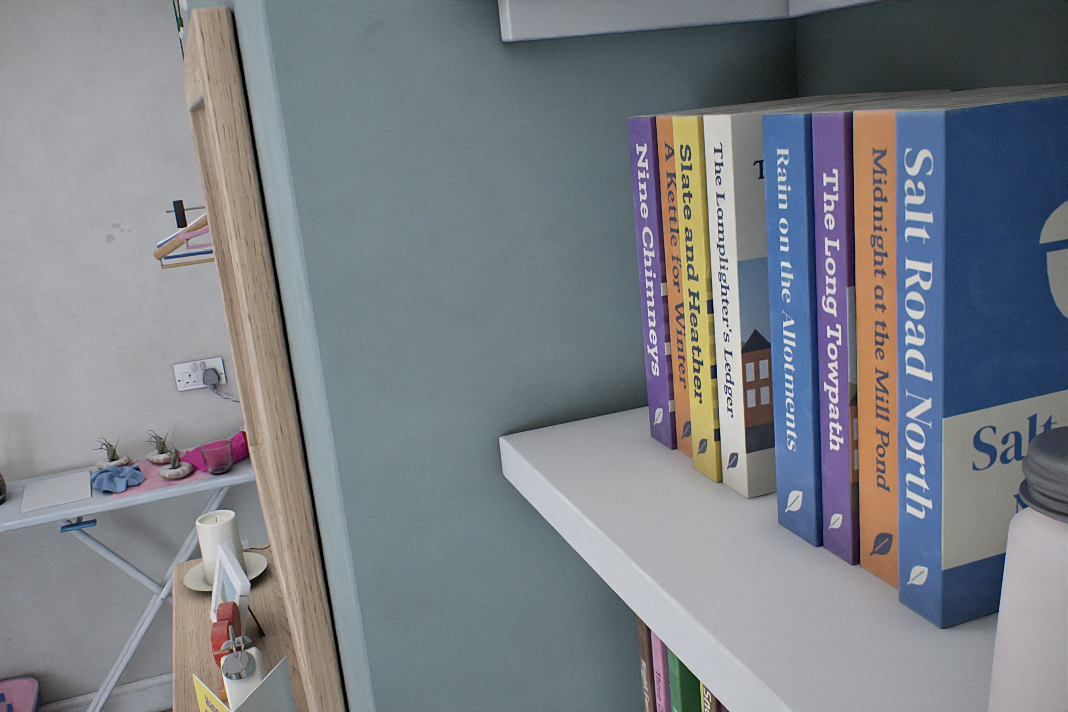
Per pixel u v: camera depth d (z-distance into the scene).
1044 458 0.276
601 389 0.694
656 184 0.574
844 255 0.417
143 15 2.912
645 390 0.705
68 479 2.952
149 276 3.066
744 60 0.677
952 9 0.548
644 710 0.710
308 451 0.811
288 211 0.615
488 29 0.617
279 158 0.610
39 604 3.162
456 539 0.682
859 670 0.374
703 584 0.449
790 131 0.432
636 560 0.478
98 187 2.968
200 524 1.760
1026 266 0.371
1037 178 0.364
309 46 0.585
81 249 2.988
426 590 0.682
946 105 0.368
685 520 0.516
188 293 3.113
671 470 0.583
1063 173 0.367
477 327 0.655
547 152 0.646
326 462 0.671
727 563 0.466
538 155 0.644
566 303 0.672
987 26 0.527
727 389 0.533
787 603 0.426
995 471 0.387
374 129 0.607
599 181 0.661
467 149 0.628
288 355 0.836
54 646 3.205
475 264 0.646
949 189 0.352
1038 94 0.380
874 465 0.427
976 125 0.350
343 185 0.608
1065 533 0.275
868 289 0.410
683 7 0.633
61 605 3.185
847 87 0.644
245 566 1.842
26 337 2.989
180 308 3.115
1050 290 0.377
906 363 0.386
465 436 0.668
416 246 0.631
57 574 3.161
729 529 0.501
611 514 0.532
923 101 0.416
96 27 2.879
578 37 0.636
